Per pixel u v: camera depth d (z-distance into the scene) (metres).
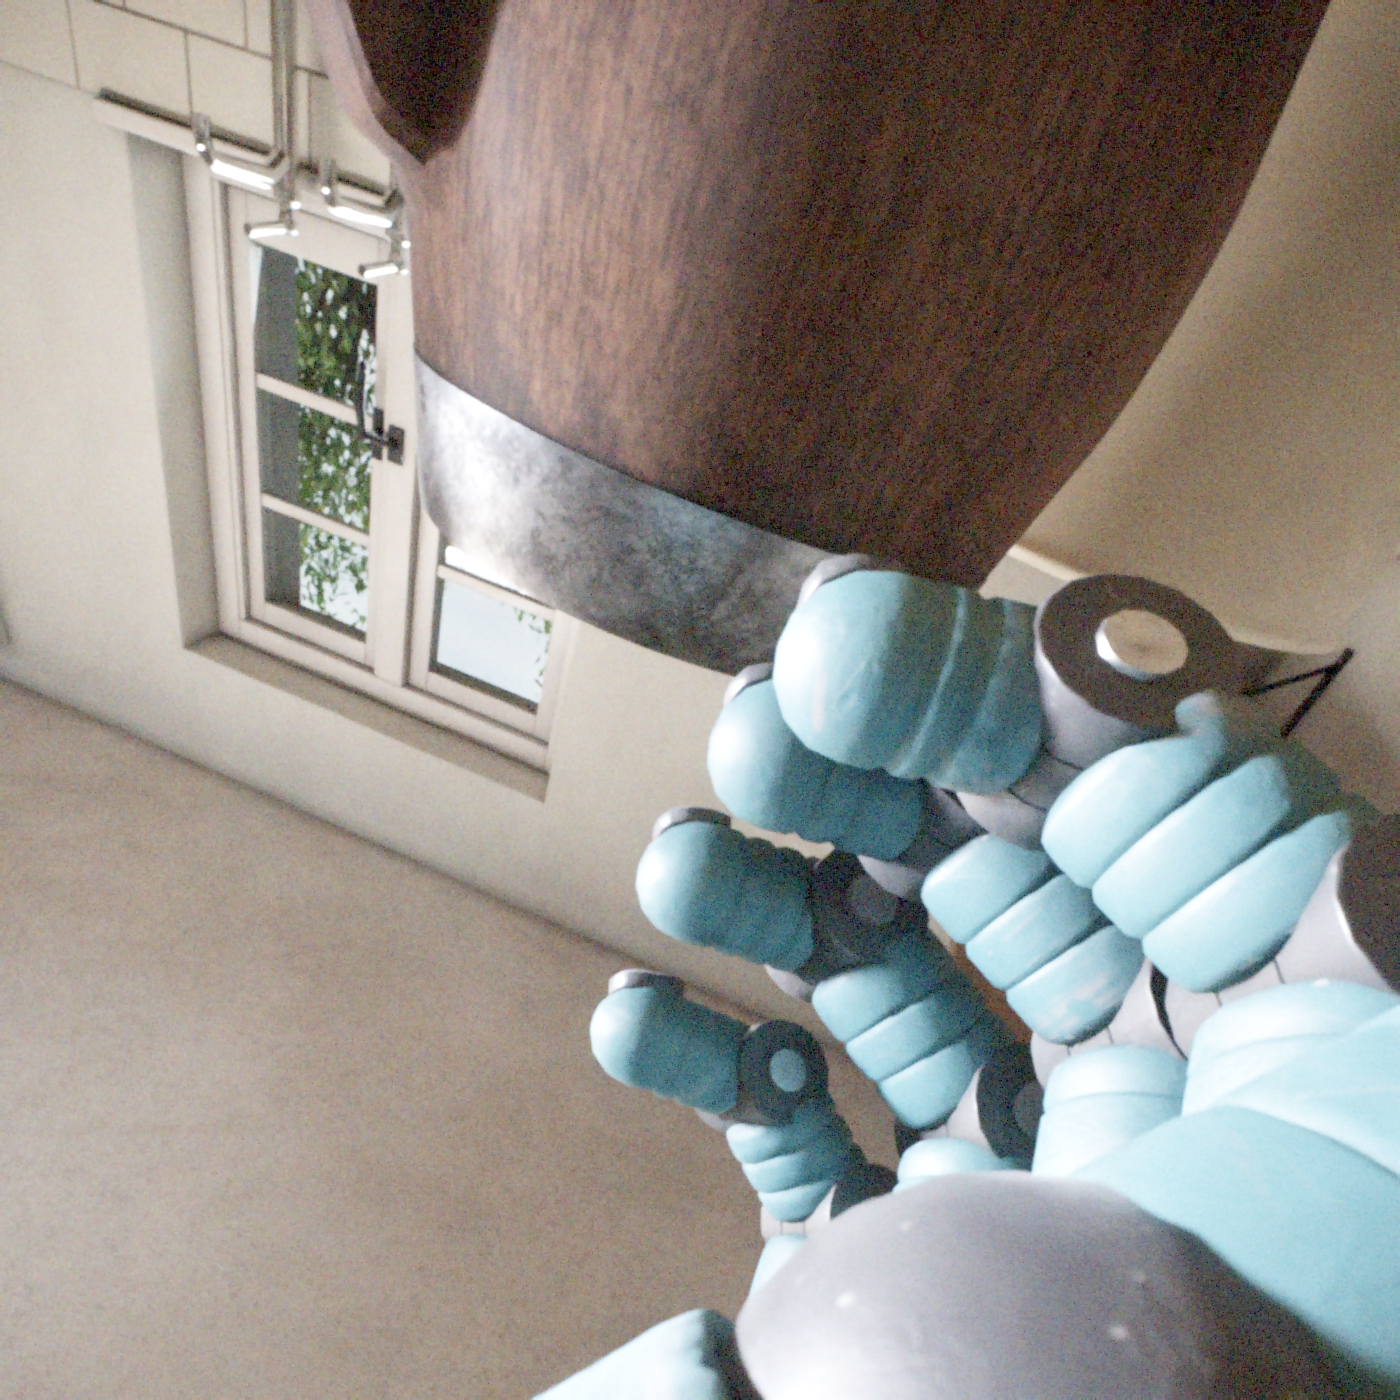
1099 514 0.258
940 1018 0.088
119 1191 1.226
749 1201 1.485
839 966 0.092
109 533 1.729
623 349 0.115
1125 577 0.061
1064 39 0.093
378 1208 1.305
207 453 1.672
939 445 0.121
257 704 1.848
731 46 0.093
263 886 1.761
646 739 1.575
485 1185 1.380
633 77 0.097
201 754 1.992
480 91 0.108
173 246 1.444
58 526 1.764
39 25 1.253
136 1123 1.309
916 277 0.104
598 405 0.121
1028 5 0.090
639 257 0.107
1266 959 0.055
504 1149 1.439
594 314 0.113
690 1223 1.423
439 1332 1.192
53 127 1.333
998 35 0.091
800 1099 0.100
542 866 1.828
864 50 0.092
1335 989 0.050
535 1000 1.714
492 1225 1.331
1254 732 0.055
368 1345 1.157
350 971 1.648
